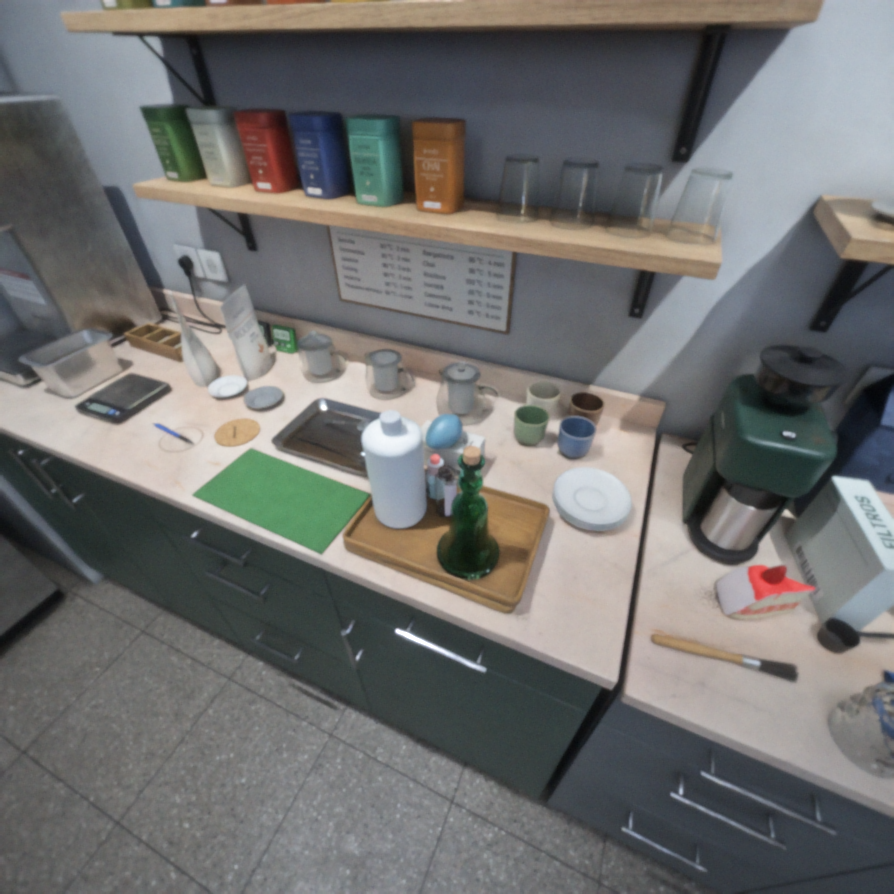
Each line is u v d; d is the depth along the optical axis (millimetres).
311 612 973
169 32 780
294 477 863
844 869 702
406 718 1186
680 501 853
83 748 1318
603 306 892
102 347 1085
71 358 1031
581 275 872
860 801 530
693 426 972
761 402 683
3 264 1076
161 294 1395
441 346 1112
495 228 715
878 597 607
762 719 575
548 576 708
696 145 686
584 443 866
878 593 602
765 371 844
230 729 1356
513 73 722
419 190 765
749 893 946
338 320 1196
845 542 646
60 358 1010
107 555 1427
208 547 874
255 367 1111
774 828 676
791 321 778
